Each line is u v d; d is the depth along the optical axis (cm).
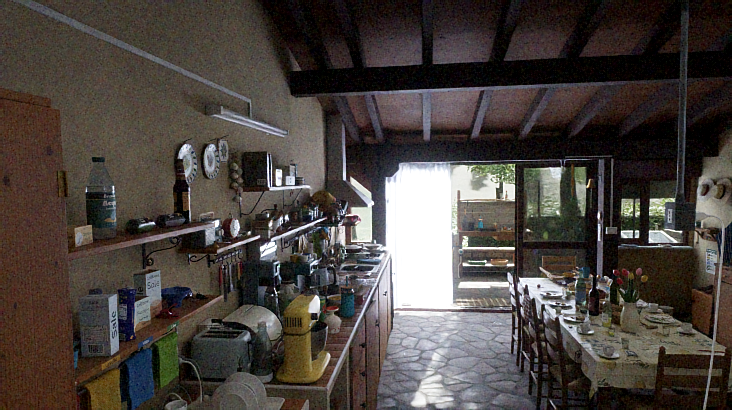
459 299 704.7
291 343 209.5
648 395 293.0
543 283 471.3
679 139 152.7
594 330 325.7
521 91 474.0
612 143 570.2
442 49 393.9
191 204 228.1
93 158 146.9
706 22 348.5
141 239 150.8
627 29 359.5
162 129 203.3
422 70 384.1
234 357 213.4
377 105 516.1
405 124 574.0
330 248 558.5
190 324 226.3
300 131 430.8
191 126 228.6
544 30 362.7
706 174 579.3
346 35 348.9
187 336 223.3
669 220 155.3
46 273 84.2
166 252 205.8
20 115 79.0
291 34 374.3
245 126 292.5
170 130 209.8
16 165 78.2
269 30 345.9
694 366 249.5
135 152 184.1
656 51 364.6
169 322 166.1
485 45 386.3
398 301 650.6
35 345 81.7
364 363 317.2
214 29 254.8
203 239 214.5
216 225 228.6
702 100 484.9
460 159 596.0
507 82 375.8
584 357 291.8
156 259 198.1
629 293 324.6
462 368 451.1
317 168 498.2
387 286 516.5
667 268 614.8
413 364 462.4
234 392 177.0
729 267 466.9
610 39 374.1
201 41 239.5
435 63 418.4
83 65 156.4
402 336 544.8
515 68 374.3
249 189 283.2
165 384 162.4
